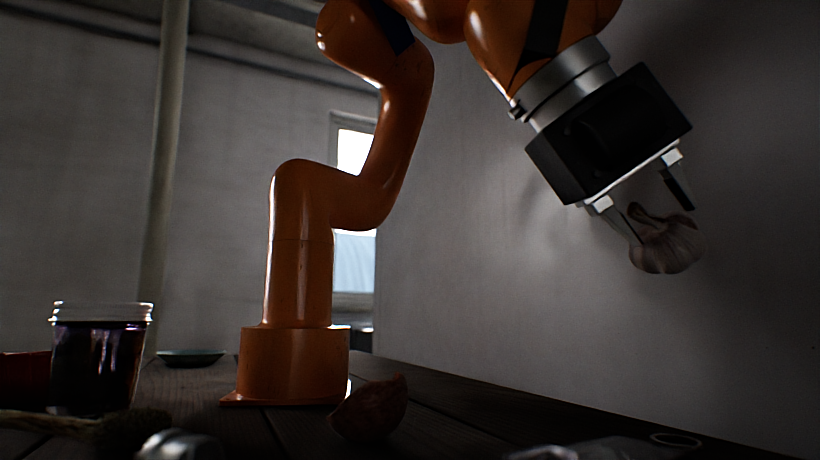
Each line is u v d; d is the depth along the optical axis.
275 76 2.268
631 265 0.464
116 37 1.977
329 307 0.490
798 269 0.330
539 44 0.294
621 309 0.471
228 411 0.392
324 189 0.501
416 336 0.934
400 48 0.506
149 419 0.288
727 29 0.395
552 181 0.344
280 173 0.495
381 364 0.788
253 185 2.113
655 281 0.437
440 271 0.861
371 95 2.495
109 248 1.811
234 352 1.937
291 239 0.474
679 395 0.404
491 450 0.283
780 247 0.342
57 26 1.885
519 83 0.314
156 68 2.025
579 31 0.298
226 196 2.049
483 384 0.561
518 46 0.302
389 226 1.145
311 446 0.289
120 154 1.894
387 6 0.466
